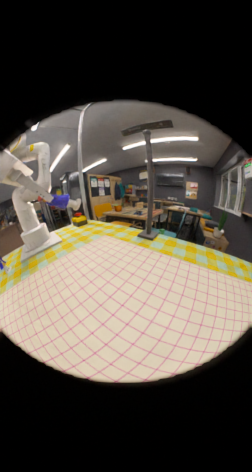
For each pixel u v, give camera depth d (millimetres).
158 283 148
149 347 50
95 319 92
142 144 1041
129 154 1577
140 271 180
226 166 558
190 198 2201
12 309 53
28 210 206
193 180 1856
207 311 75
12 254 231
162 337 61
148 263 199
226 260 163
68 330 67
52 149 674
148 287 143
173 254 221
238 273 110
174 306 102
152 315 96
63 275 168
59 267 190
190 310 88
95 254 239
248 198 302
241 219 500
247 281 76
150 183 215
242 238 473
